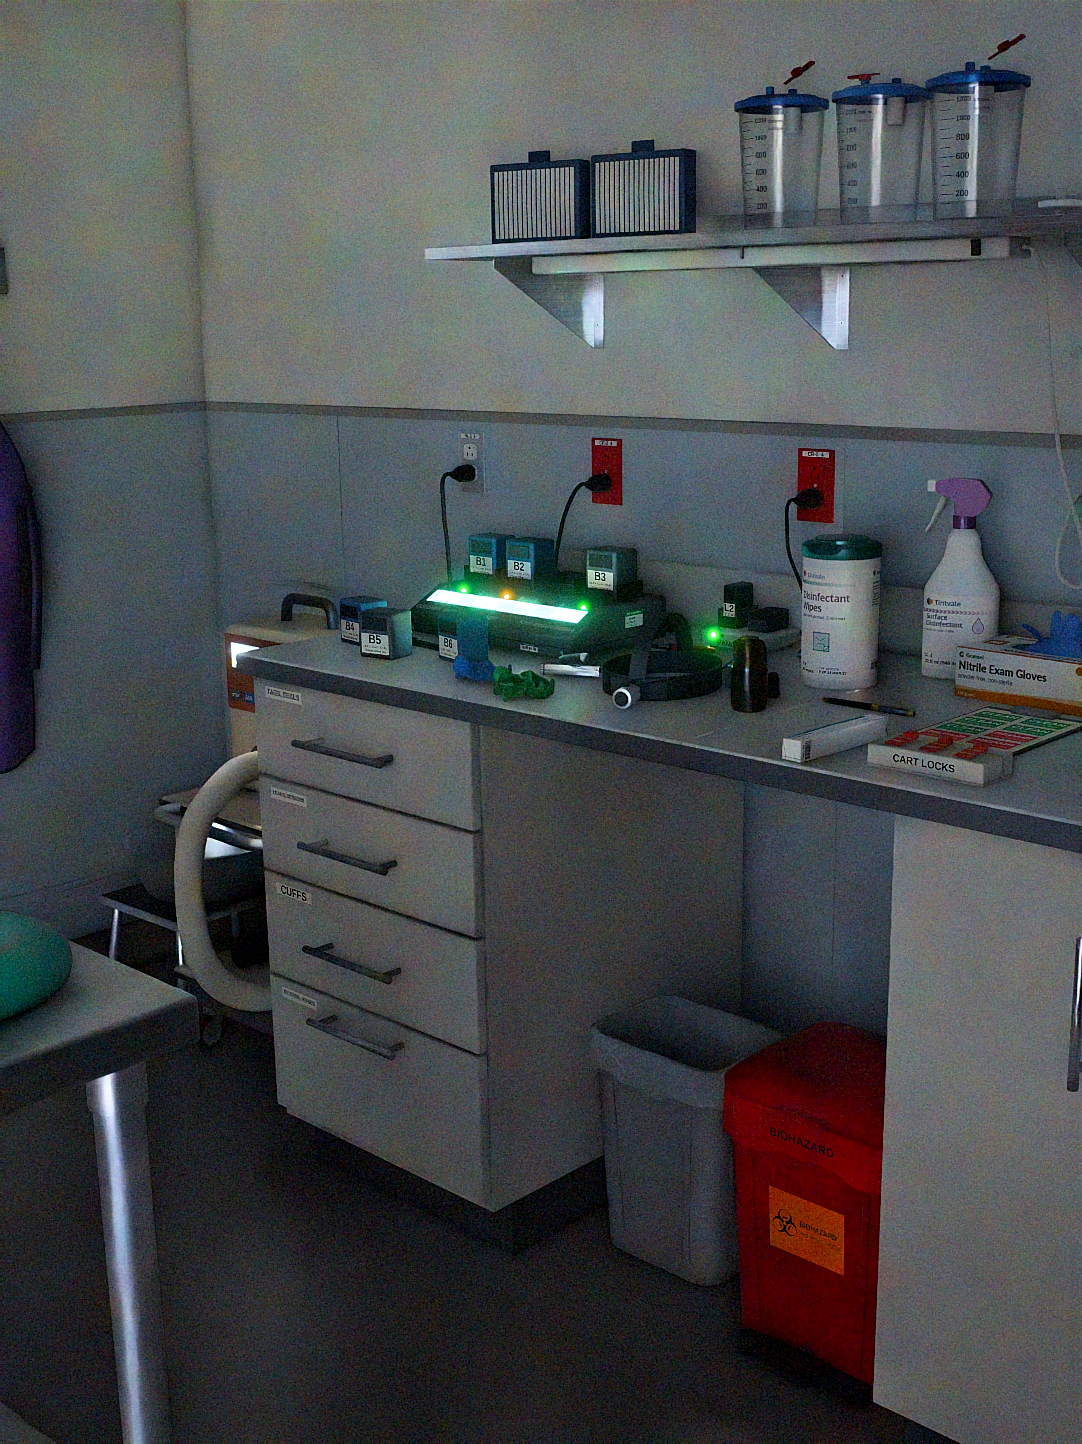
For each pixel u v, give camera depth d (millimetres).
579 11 2869
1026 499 2465
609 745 2187
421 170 3196
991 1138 1917
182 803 3269
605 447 2999
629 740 2162
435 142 3157
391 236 3284
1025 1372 1940
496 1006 2519
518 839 2499
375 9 3203
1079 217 2046
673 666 2501
